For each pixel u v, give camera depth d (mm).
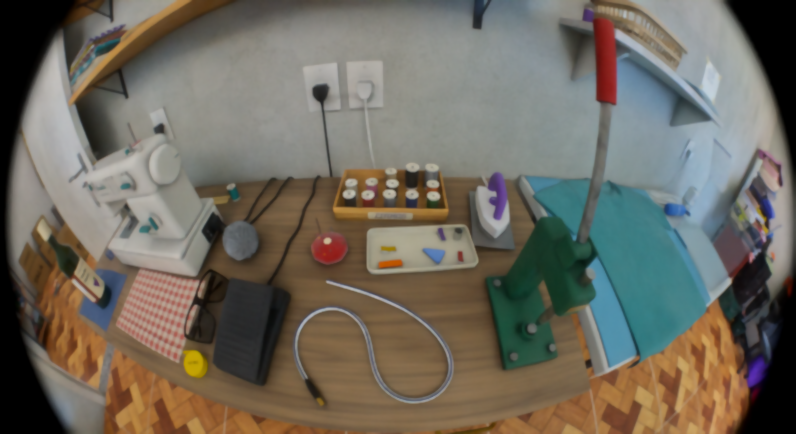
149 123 462
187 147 561
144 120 448
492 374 311
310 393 285
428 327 364
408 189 591
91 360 503
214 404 713
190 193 373
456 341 352
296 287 409
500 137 611
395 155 653
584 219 223
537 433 695
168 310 335
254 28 365
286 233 496
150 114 435
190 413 634
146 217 304
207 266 422
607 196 632
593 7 299
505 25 391
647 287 390
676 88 311
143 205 282
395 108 554
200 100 465
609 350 312
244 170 653
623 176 686
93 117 336
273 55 425
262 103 511
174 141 534
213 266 424
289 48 420
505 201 448
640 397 659
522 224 529
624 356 295
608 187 675
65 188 309
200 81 426
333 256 427
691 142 497
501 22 386
